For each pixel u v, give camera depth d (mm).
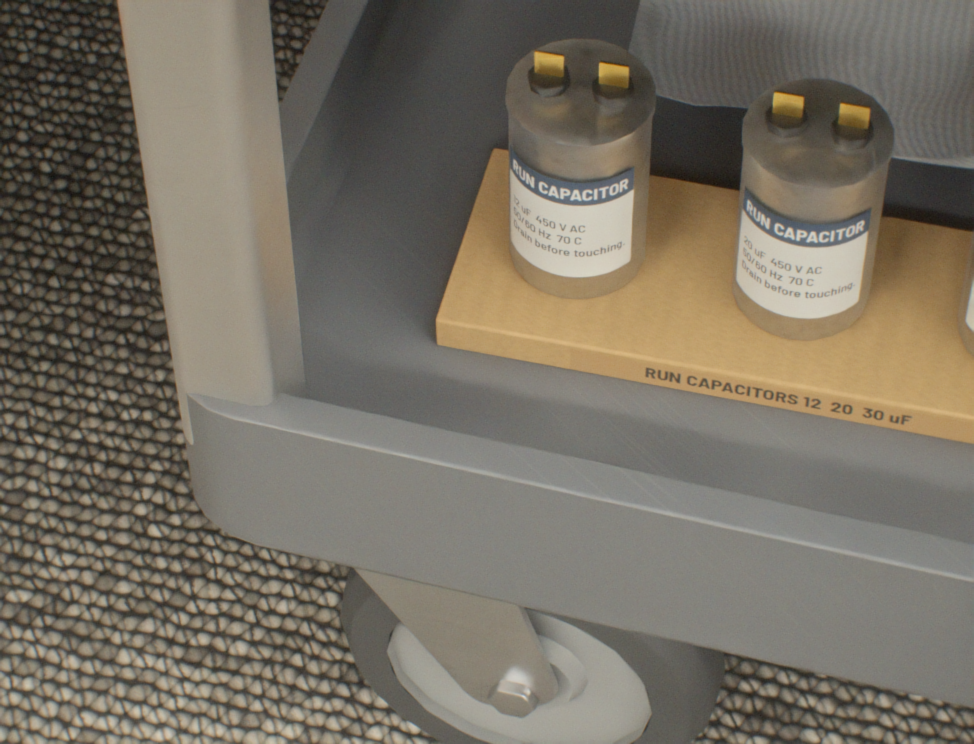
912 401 790
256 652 979
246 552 1005
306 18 1174
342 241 845
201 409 771
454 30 900
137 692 969
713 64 867
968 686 768
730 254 824
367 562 803
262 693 968
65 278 1086
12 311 1076
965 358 799
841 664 777
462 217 850
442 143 869
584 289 809
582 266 800
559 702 902
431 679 920
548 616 862
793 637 773
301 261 839
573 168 769
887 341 804
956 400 790
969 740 954
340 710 964
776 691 967
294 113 837
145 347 1064
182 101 678
